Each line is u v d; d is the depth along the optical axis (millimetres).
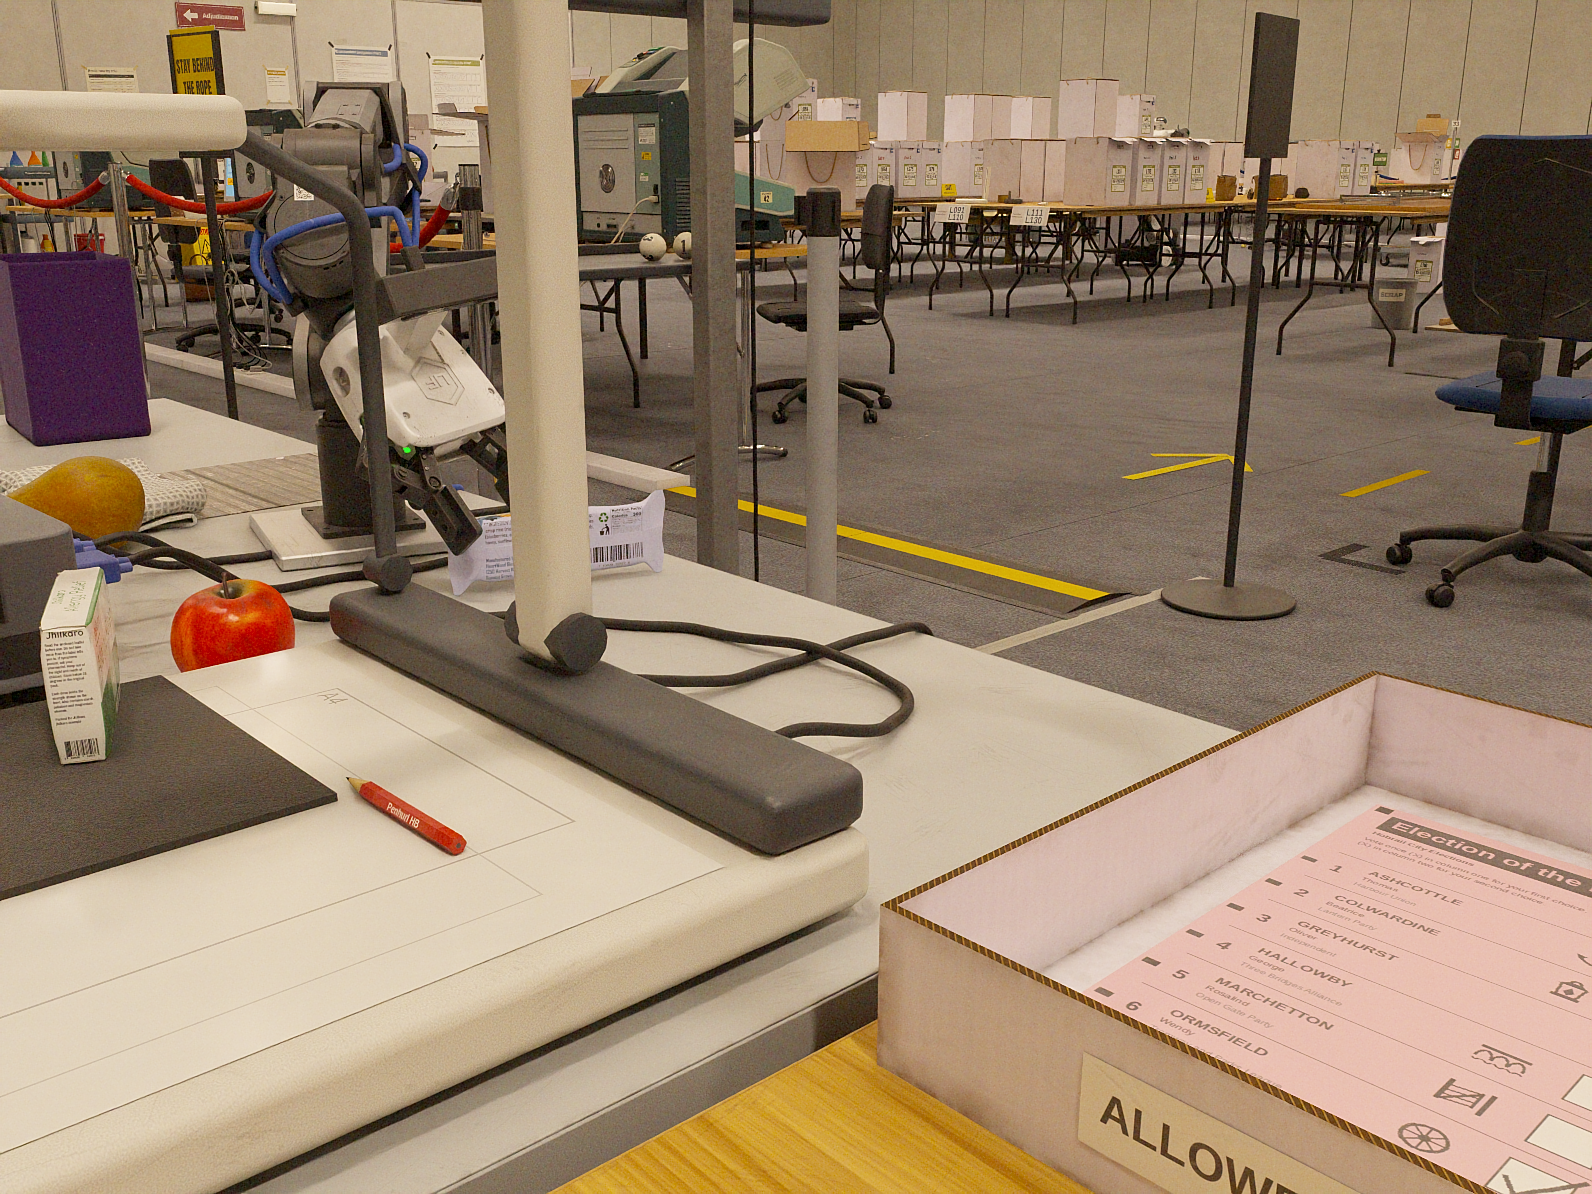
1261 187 3263
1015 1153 458
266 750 654
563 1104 482
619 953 509
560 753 661
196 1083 425
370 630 777
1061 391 6746
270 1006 463
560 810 603
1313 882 620
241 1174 429
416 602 795
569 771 642
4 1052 439
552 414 648
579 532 670
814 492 3022
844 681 871
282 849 569
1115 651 3189
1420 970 553
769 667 877
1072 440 5574
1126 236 15612
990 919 524
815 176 7145
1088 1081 433
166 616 994
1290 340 8637
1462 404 3478
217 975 481
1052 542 4094
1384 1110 471
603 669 691
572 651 674
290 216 966
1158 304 10764
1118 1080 424
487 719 701
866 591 3630
